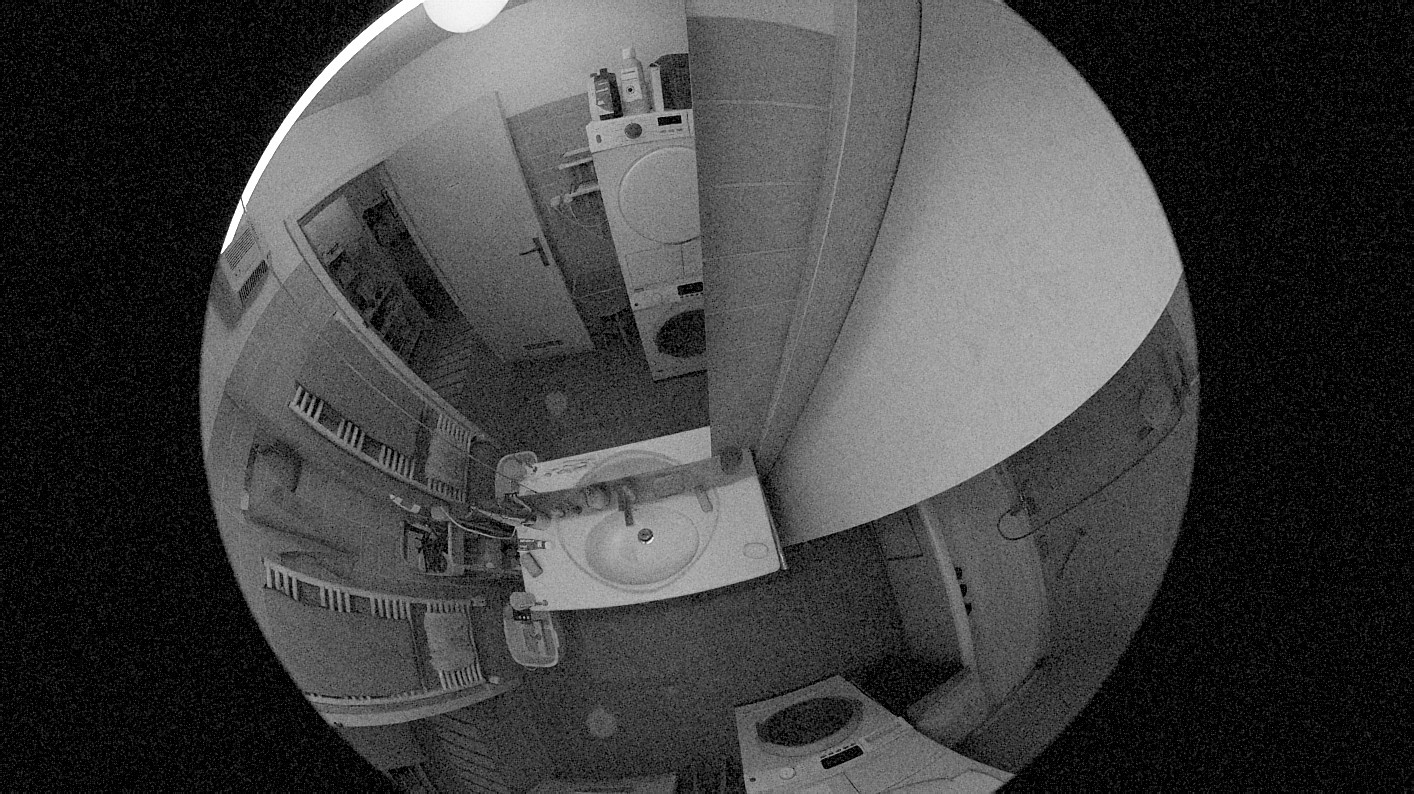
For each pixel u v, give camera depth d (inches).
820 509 30.87
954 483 11.69
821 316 19.13
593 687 42.06
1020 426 7.49
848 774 10.78
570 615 52.00
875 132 8.58
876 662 40.88
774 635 48.74
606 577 32.81
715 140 9.47
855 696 29.40
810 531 35.10
